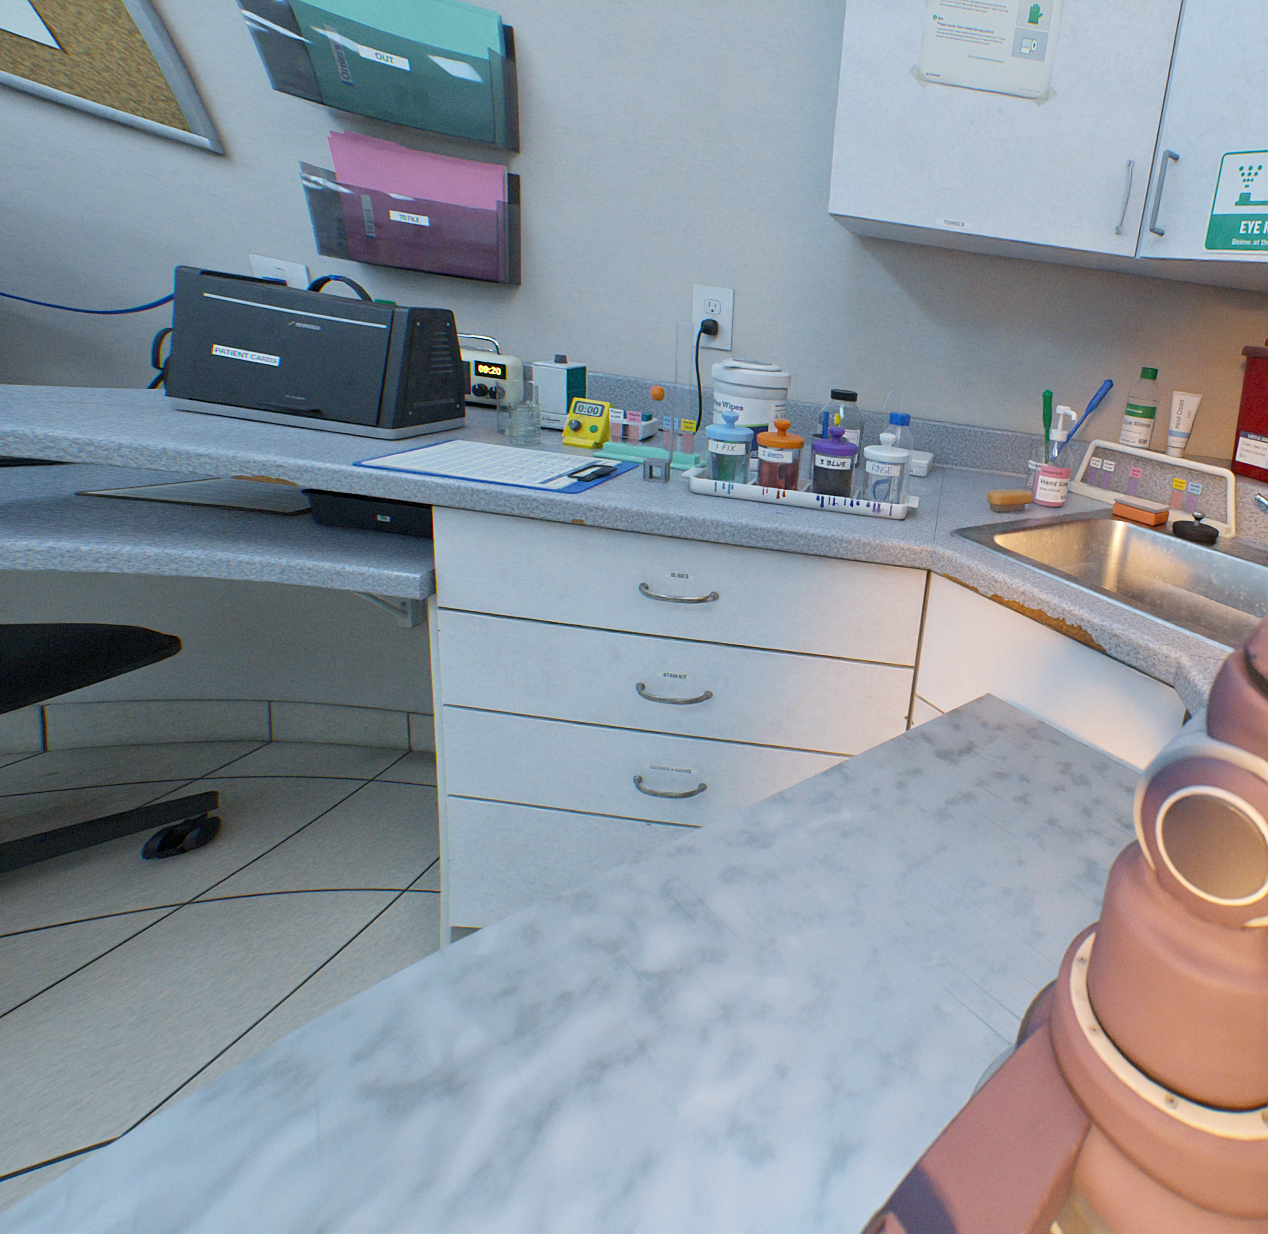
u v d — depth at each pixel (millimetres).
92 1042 1291
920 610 1116
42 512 1170
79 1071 1262
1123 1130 280
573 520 1060
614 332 1610
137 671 1821
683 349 1617
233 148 1535
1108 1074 285
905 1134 396
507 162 1524
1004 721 827
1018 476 1656
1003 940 532
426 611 1782
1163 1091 280
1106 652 866
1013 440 1638
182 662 1817
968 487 1481
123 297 1612
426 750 1869
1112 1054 292
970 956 515
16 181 1570
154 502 1240
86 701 1838
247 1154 391
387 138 1518
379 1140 386
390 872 1512
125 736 1852
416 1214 365
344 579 1086
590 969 464
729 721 1167
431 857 1555
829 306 1590
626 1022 435
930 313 1591
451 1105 394
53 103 1536
